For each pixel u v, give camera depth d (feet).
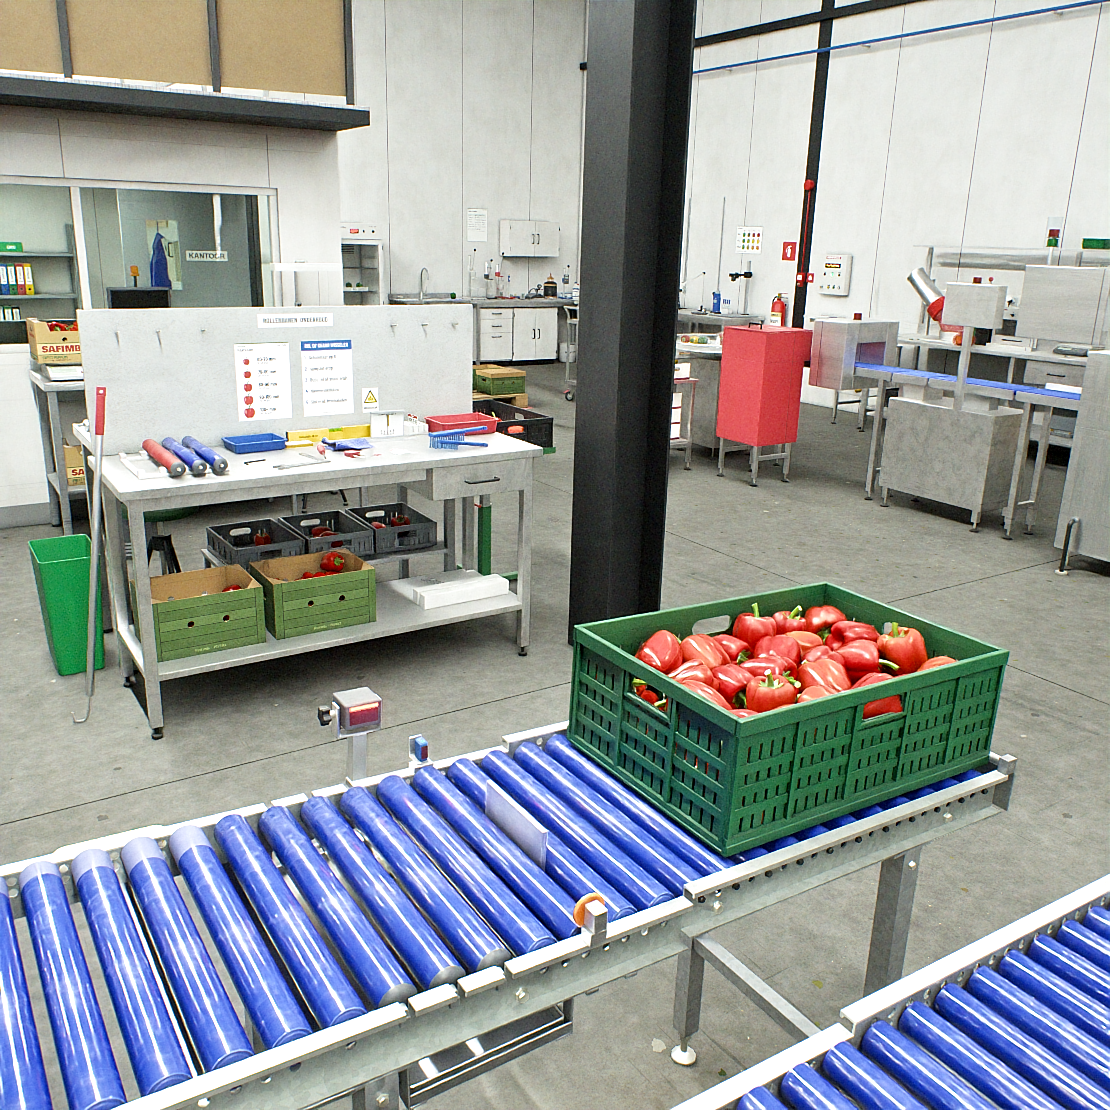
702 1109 3.294
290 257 20.914
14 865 4.364
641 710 5.056
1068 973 4.075
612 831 4.891
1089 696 13.292
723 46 38.120
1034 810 10.555
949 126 30.722
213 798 10.372
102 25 17.541
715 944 6.788
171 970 3.799
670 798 4.953
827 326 22.935
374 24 40.052
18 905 4.365
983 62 29.524
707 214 40.096
